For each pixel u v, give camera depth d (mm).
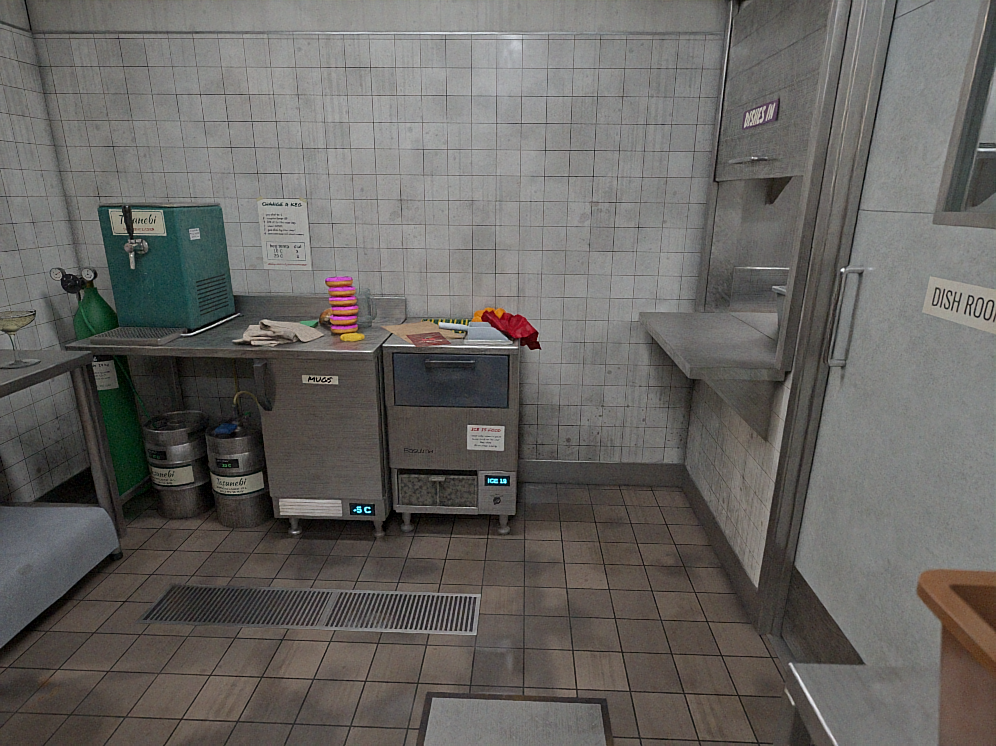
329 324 2453
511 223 2505
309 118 2411
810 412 1655
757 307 2544
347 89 2373
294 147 2446
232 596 2036
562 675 1718
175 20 2324
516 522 2515
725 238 2438
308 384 2141
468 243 2536
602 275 2556
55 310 2503
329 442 2207
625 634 1881
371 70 2349
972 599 470
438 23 2293
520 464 2835
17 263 2311
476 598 2040
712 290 2504
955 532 1132
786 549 1785
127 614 1945
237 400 2738
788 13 1715
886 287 1365
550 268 2555
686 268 2533
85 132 2460
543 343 2656
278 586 2091
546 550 2319
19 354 1981
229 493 2394
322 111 2401
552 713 1589
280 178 2485
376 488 2258
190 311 2263
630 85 2330
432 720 1564
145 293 2246
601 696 1647
